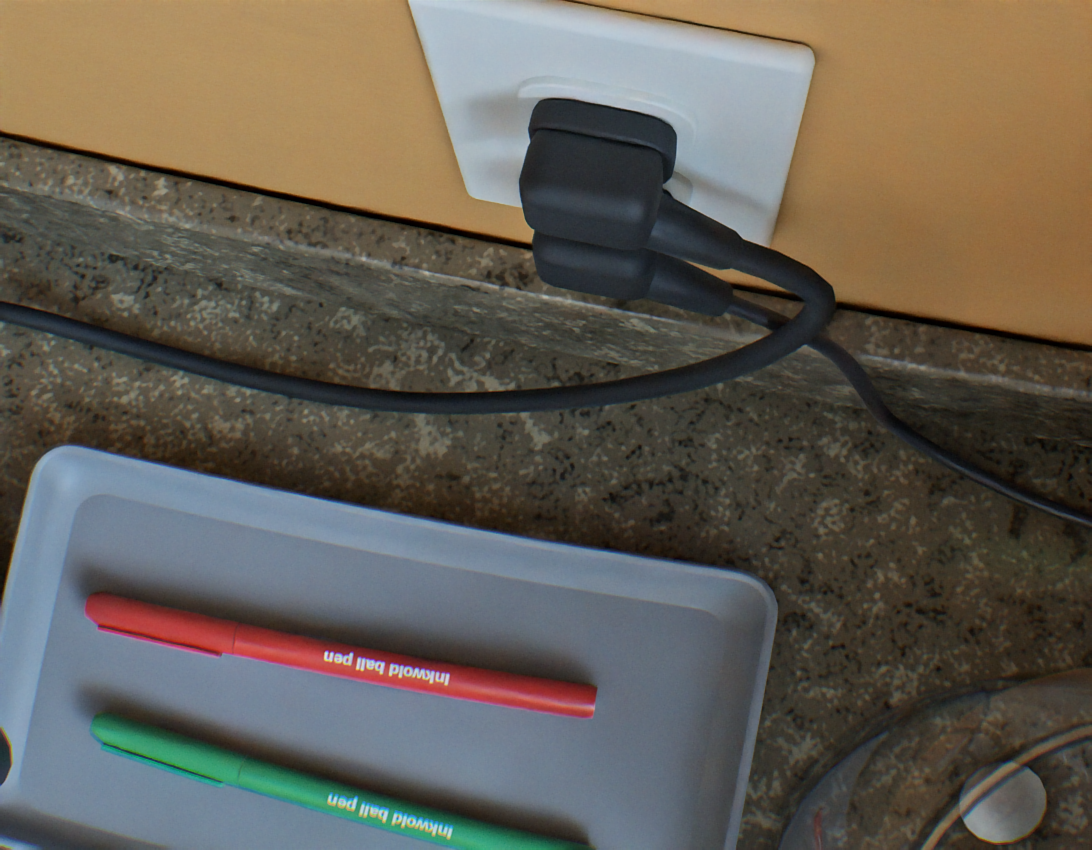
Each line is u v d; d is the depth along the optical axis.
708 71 0.297
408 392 0.470
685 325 0.431
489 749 0.441
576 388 0.435
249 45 0.348
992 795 0.431
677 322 0.431
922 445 0.467
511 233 0.438
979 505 0.470
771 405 0.482
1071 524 0.468
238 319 0.492
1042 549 0.465
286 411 0.481
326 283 0.466
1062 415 0.443
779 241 0.399
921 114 0.310
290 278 0.470
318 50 0.342
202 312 0.493
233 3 0.328
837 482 0.473
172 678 0.447
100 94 0.402
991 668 0.452
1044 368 0.426
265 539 0.463
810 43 0.291
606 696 0.447
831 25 0.283
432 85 0.348
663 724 0.444
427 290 0.448
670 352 0.457
